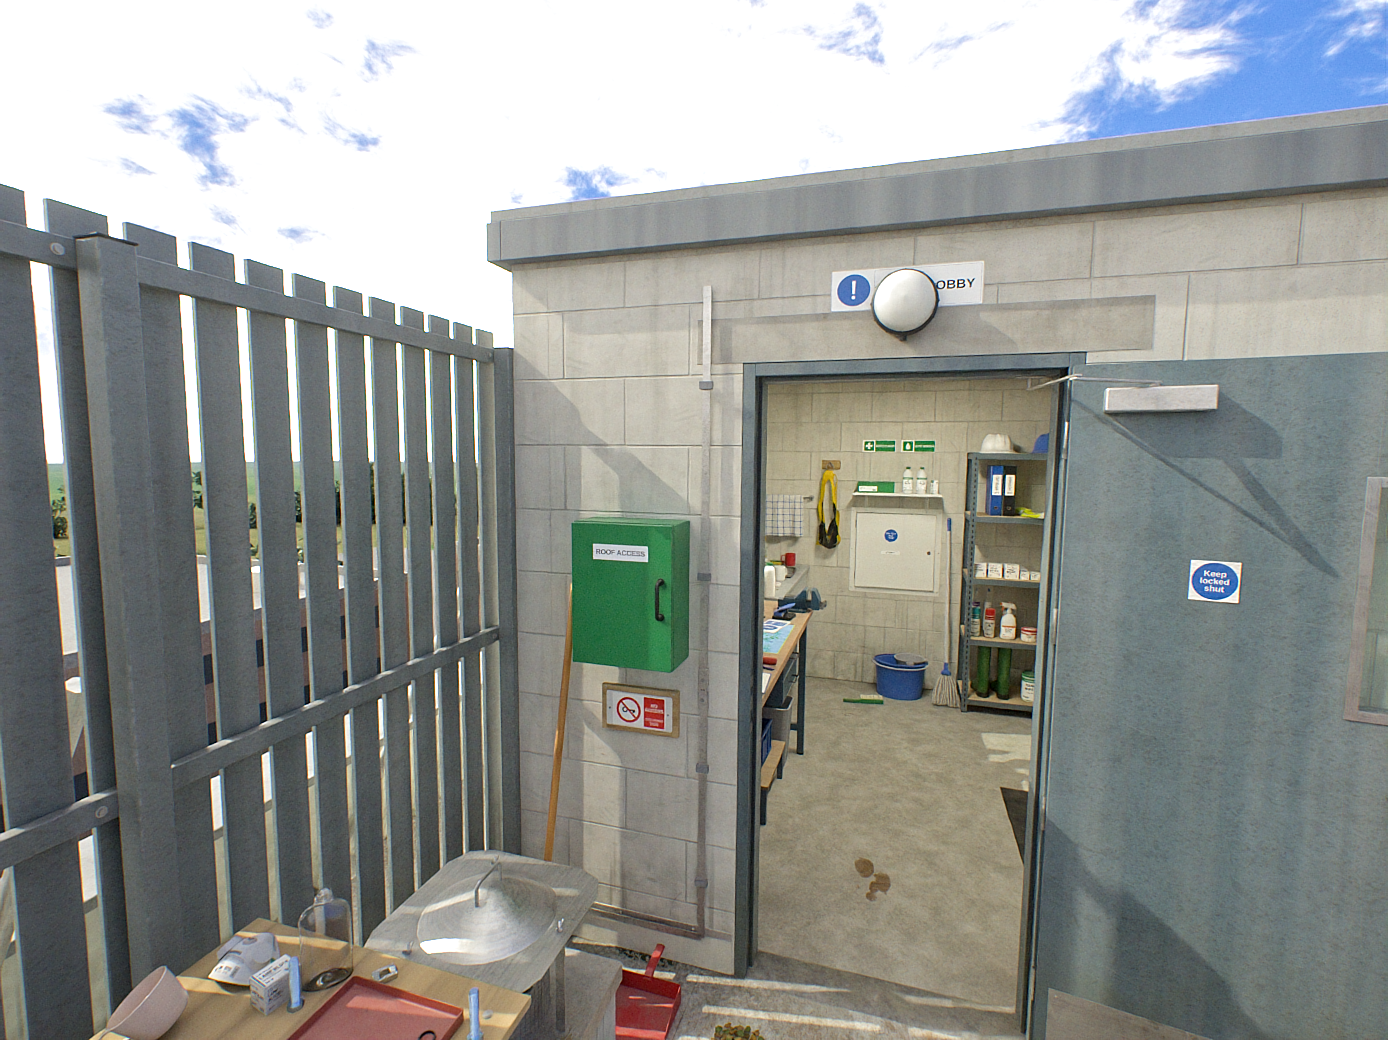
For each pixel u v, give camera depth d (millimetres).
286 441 1557
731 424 2079
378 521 1851
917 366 1899
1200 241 1672
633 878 2326
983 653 4530
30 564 1104
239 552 1455
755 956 2319
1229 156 1591
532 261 2217
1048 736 1879
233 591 1445
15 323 1074
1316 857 1592
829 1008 2111
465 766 2275
